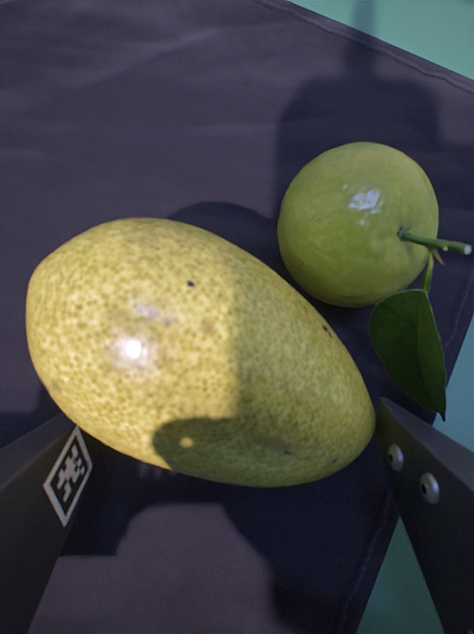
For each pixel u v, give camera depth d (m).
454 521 0.087
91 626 0.125
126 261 0.082
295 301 0.101
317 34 0.176
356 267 0.115
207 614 0.127
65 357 0.082
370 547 0.133
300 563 0.131
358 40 0.176
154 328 0.079
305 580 0.130
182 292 0.082
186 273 0.084
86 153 0.160
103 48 0.171
